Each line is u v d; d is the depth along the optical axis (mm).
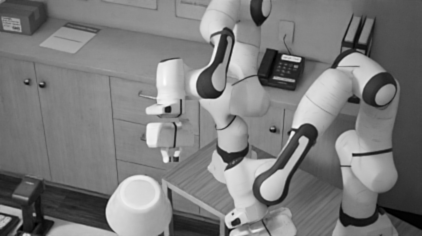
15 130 3916
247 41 2603
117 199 2166
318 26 3447
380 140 2233
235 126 2660
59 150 3892
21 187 2433
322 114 2072
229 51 2369
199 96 2320
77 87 3616
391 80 2054
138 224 2164
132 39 3715
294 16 3458
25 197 2401
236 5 2474
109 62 3528
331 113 2078
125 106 3583
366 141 2243
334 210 2648
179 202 3818
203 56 3580
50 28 3806
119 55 3583
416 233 2554
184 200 3799
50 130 3833
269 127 3377
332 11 3383
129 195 2167
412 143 3627
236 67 2596
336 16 3390
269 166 2128
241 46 2601
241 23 2602
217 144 2734
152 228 2188
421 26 3286
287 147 2059
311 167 3425
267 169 2091
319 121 2073
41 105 3758
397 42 3364
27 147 3957
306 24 3461
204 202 2694
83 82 3586
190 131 2368
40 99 3737
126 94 3541
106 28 3809
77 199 4077
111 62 3528
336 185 3435
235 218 2183
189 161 2876
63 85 3637
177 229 3886
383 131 2220
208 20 2431
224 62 2337
